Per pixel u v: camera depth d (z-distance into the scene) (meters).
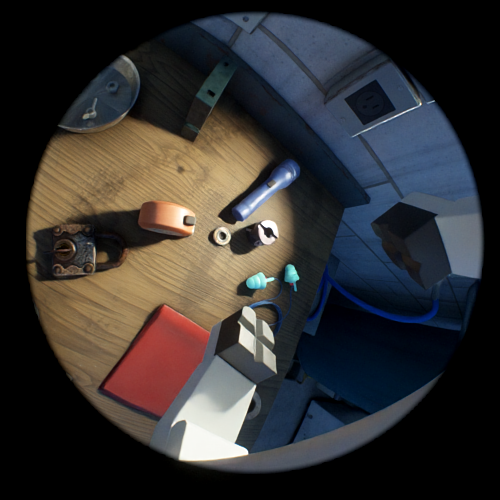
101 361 0.248
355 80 0.225
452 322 0.979
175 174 0.315
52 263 0.215
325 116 0.348
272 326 0.397
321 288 0.842
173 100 0.314
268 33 0.254
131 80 0.260
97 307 0.252
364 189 0.468
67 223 0.238
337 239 0.753
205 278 0.333
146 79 0.291
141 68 0.286
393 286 0.915
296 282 0.433
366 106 0.245
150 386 0.274
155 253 0.296
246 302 0.370
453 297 0.722
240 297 0.364
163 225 0.237
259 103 0.358
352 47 0.226
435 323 1.134
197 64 0.326
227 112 0.365
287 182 0.384
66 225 0.224
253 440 0.363
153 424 0.274
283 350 0.409
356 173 0.436
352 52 0.233
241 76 0.320
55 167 0.228
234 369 0.056
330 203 0.501
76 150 0.243
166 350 0.290
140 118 0.288
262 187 0.364
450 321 0.980
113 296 0.264
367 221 0.573
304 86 0.314
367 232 0.623
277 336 0.402
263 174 0.401
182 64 0.322
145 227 0.251
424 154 0.317
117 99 0.260
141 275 0.284
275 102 0.343
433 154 0.306
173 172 0.313
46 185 0.222
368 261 0.801
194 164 0.331
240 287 0.365
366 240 0.667
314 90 0.313
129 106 0.246
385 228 0.050
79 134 0.244
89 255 0.237
